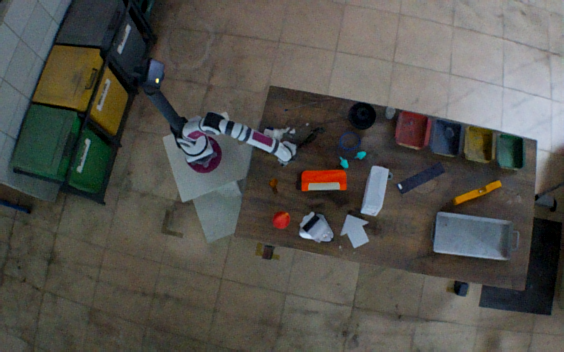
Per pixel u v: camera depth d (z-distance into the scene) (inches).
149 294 106.70
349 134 78.78
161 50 123.69
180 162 84.13
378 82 117.67
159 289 106.90
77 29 97.47
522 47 118.65
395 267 72.62
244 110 117.54
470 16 121.83
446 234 73.37
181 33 124.74
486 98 115.12
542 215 106.29
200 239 109.59
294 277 106.17
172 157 84.47
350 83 117.98
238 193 109.31
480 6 122.65
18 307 106.93
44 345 104.08
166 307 105.71
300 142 78.86
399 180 76.26
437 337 100.57
